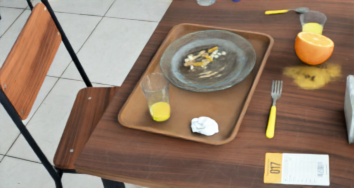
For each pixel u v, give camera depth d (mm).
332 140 1286
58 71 2811
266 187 1214
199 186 1239
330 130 1309
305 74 1460
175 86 1485
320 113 1353
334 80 1431
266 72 1486
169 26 1690
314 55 1424
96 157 1339
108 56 2849
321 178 1209
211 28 1623
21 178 2319
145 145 1349
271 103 1399
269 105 1395
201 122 1360
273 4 1708
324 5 1673
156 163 1303
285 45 1558
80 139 1806
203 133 1340
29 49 1664
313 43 1422
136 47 2874
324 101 1381
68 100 2641
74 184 2261
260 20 1656
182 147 1329
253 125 1352
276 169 1244
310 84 1431
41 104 2644
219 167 1271
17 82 1581
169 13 1741
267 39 1563
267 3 1716
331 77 1440
